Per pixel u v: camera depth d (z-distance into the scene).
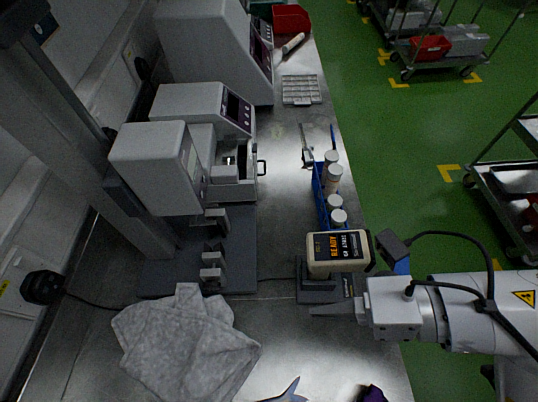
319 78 1.014
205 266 0.573
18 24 0.218
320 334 0.513
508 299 0.242
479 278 0.265
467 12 3.238
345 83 2.518
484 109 2.228
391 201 1.738
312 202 0.690
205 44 0.734
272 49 1.124
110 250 0.619
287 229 0.647
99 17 0.678
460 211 1.677
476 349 0.250
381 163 1.929
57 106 0.285
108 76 0.622
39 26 0.467
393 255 0.315
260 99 0.883
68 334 0.488
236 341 0.464
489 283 0.249
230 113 0.684
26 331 0.395
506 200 1.514
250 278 0.555
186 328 0.496
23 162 0.449
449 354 1.241
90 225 0.566
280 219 0.664
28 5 0.228
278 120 0.880
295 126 0.861
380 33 3.053
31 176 0.430
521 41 2.801
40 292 0.383
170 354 0.489
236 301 0.554
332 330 0.516
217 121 0.661
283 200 0.697
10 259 0.366
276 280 0.577
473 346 0.249
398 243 0.321
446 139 2.046
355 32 3.091
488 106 2.247
